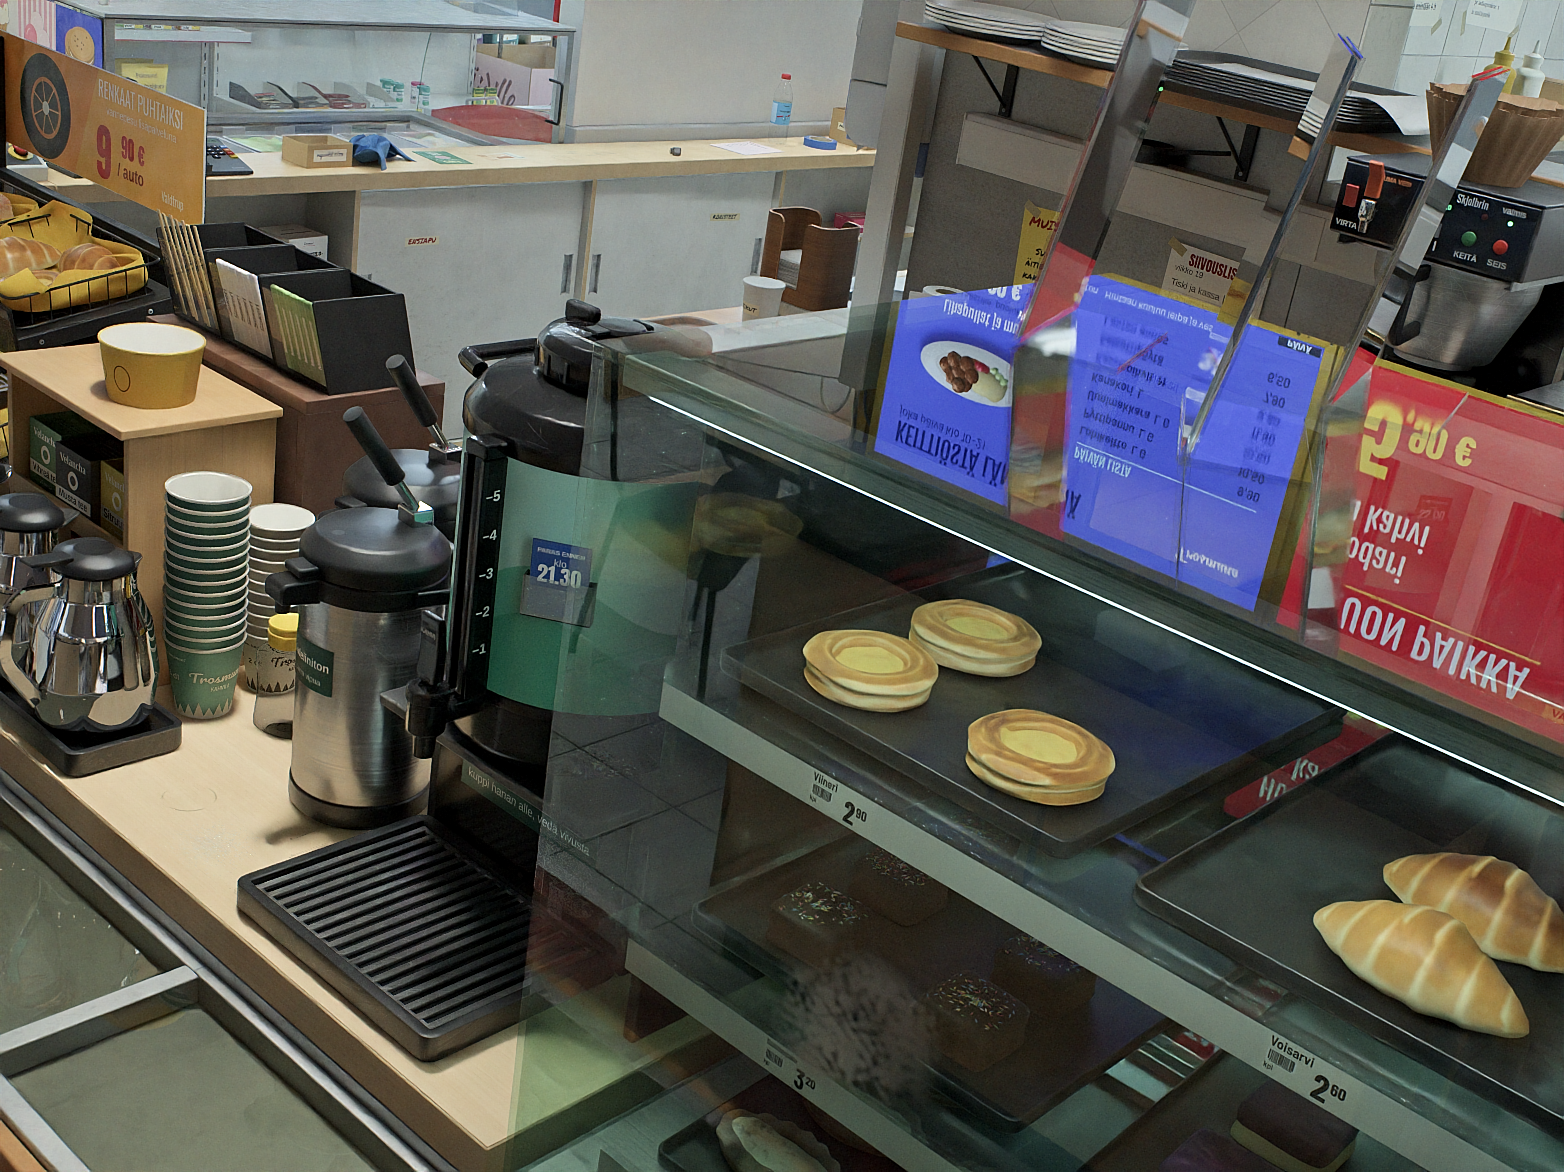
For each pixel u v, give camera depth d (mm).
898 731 1301
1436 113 2619
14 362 2073
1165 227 3453
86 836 1862
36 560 1832
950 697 1365
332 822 1866
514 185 5182
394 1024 1572
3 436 2432
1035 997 1382
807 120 6345
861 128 3977
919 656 1357
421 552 1789
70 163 2703
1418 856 1180
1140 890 1128
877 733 1293
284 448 2097
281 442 2099
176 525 1941
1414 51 3978
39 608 1890
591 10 5465
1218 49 3311
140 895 1804
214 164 4474
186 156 2488
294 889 1725
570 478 1531
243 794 1909
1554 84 4202
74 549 1874
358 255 4853
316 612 1790
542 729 1627
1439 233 2604
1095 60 3192
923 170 3851
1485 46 4238
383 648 1795
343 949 1649
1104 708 1387
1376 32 3146
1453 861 1154
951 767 1262
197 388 2085
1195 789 1278
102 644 1871
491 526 1563
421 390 1944
